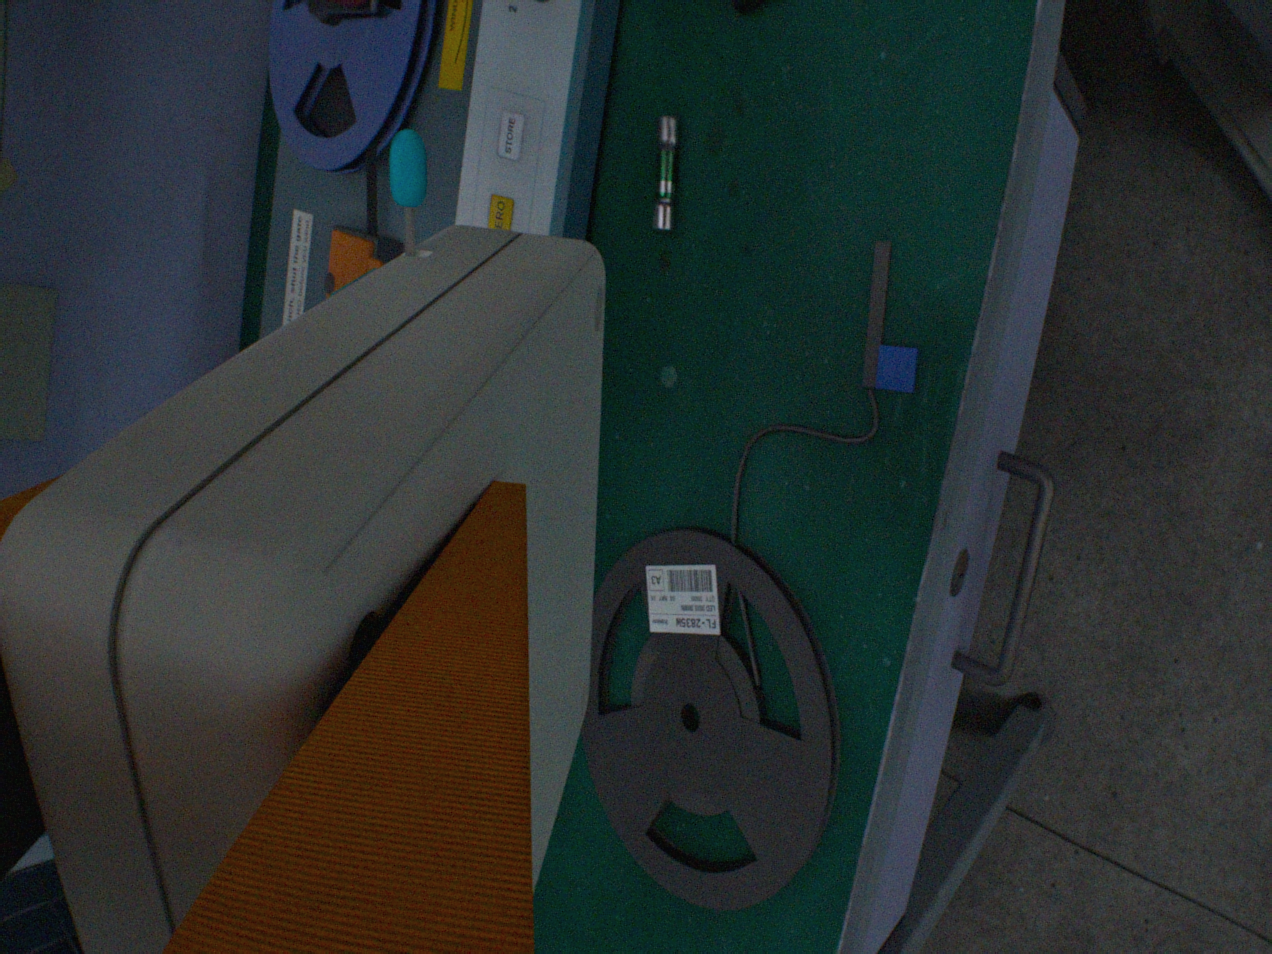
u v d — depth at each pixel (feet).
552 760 0.393
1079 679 3.593
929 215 1.364
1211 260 3.208
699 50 1.614
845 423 1.460
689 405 1.652
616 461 1.767
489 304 0.302
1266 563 3.106
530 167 1.683
